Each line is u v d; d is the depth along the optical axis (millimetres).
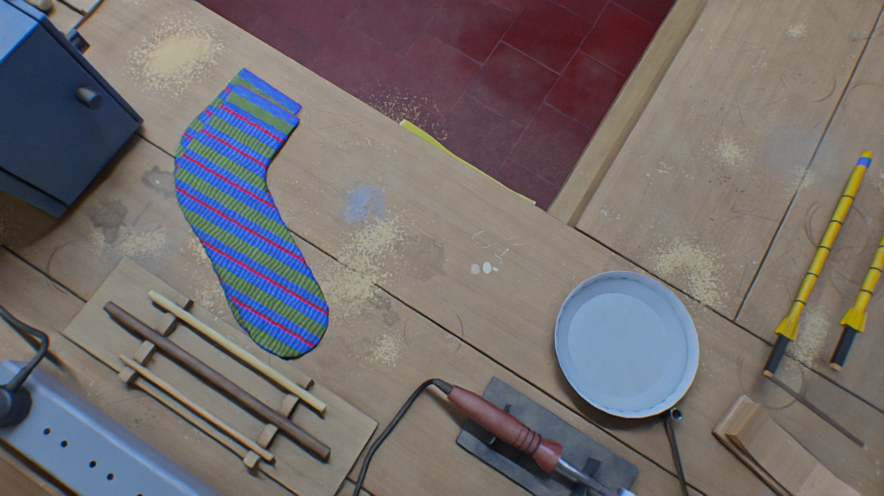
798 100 670
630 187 630
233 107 622
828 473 544
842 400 582
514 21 1678
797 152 652
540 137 1586
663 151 644
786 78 677
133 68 636
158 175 606
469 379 568
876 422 578
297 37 1627
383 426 552
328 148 624
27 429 498
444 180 621
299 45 1621
